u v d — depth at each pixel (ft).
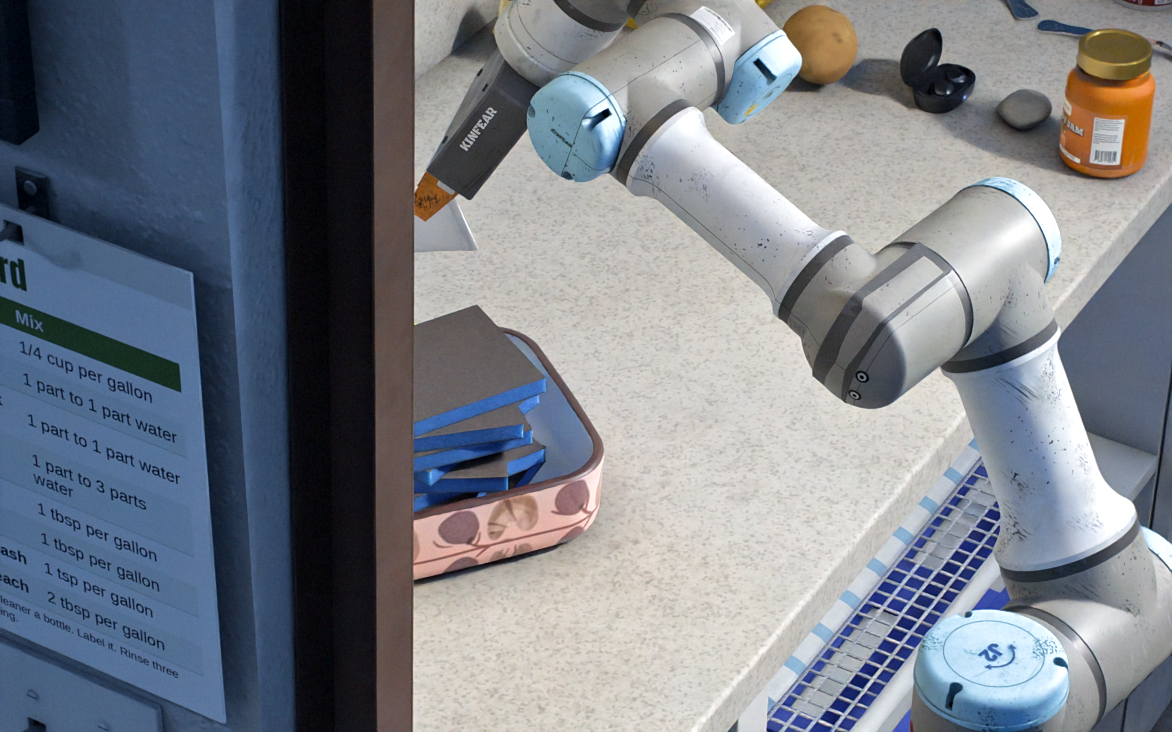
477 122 6.870
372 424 5.154
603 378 8.090
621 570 7.502
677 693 7.169
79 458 5.142
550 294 8.376
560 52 6.822
